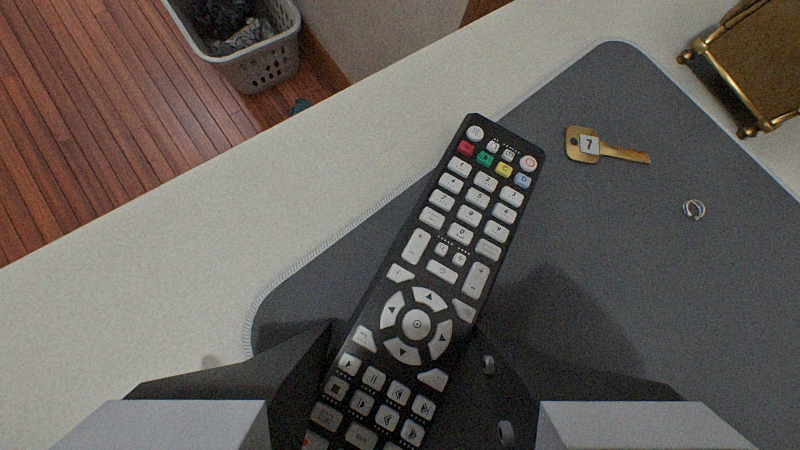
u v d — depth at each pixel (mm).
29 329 123
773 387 154
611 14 213
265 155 155
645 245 165
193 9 1238
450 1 491
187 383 76
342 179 157
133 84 1175
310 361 100
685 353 153
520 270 153
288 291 137
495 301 147
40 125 1092
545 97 183
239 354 131
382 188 158
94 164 1080
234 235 143
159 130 1141
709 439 58
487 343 109
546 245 158
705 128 193
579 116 182
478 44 191
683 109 194
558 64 195
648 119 189
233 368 84
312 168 156
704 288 163
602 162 176
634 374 147
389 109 171
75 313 127
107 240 136
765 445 146
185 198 144
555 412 64
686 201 175
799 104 170
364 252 145
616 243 164
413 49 652
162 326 130
